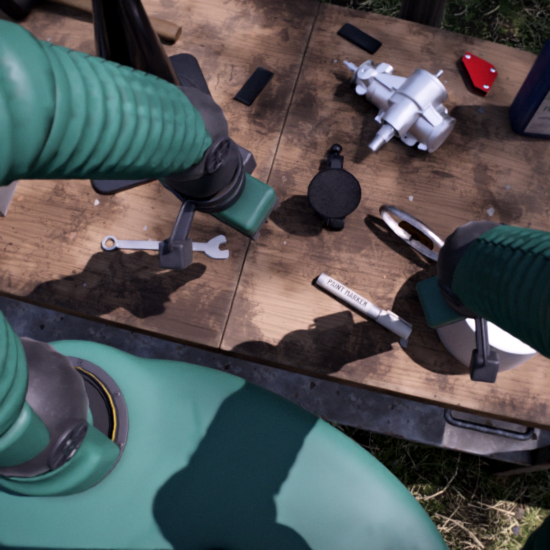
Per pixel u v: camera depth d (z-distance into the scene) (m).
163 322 0.825
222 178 0.499
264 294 0.840
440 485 1.563
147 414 0.575
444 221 0.881
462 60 0.968
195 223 0.875
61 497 0.546
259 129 0.930
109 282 0.843
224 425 0.573
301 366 0.807
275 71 0.968
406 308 0.835
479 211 0.887
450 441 1.325
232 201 0.571
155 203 0.885
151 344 1.393
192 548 0.533
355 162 0.912
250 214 0.577
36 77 0.248
